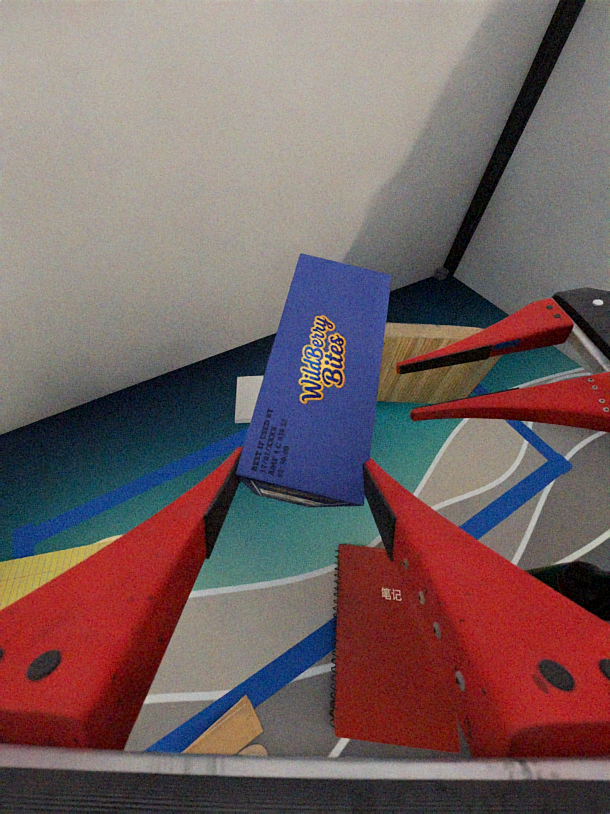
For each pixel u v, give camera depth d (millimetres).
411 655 384
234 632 404
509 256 746
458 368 534
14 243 380
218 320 635
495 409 187
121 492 514
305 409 145
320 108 438
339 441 141
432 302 833
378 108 478
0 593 418
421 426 599
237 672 380
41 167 343
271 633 404
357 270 183
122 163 376
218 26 329
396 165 570
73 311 478
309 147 471
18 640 50
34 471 533
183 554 77
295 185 505
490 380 671
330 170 515
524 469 547
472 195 734
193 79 351
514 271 750
